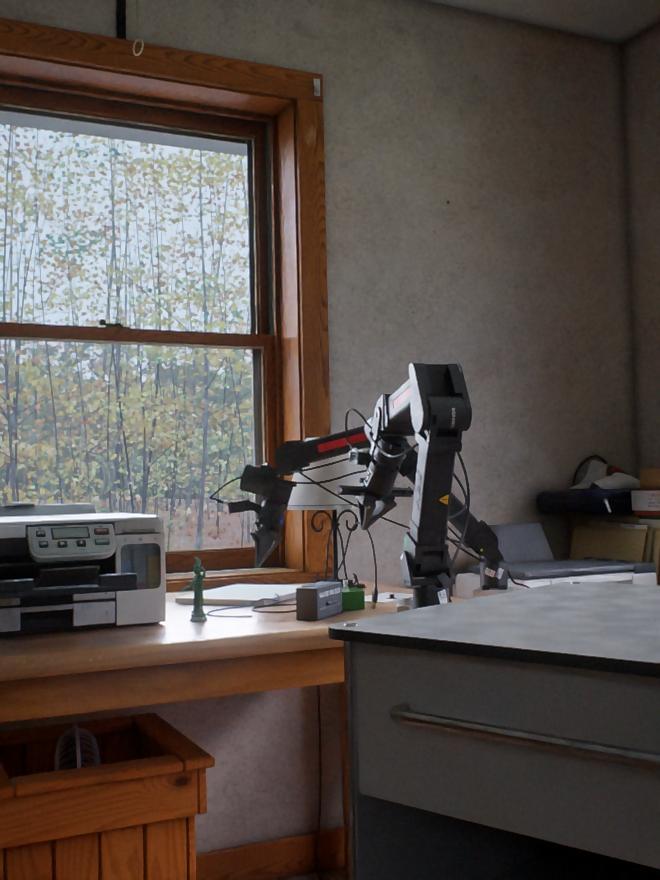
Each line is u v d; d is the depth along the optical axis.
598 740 0.675
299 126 2.601
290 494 2.194
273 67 2.577
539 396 2.917
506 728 0.698
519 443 2.876
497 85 2.911
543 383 2.926
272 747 2.496
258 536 2.161
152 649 1.571
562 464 2.940
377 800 0.833
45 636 1.683
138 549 1.792
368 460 1.941
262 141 2.757
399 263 2.733
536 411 2.909
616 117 3.105
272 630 1.694
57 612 1.738
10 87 2.466
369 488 1.892
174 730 2.000
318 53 2.658
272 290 2.732
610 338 3.046
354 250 2.673
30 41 2.308
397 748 0.791
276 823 2.489
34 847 1.681
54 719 2.269
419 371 1.607
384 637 0.774
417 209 2.767
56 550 1.690
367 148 2.708
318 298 2.598
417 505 1.645
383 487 1.885
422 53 2.802
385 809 0.841
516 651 0.694
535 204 2.948
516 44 2.949
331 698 2.574
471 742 0.744
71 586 1.621
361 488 1.893
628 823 0.659
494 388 2.848
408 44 2.784
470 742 0.744
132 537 1.787
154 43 2.459
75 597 1.738
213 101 2.602
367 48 2.725
